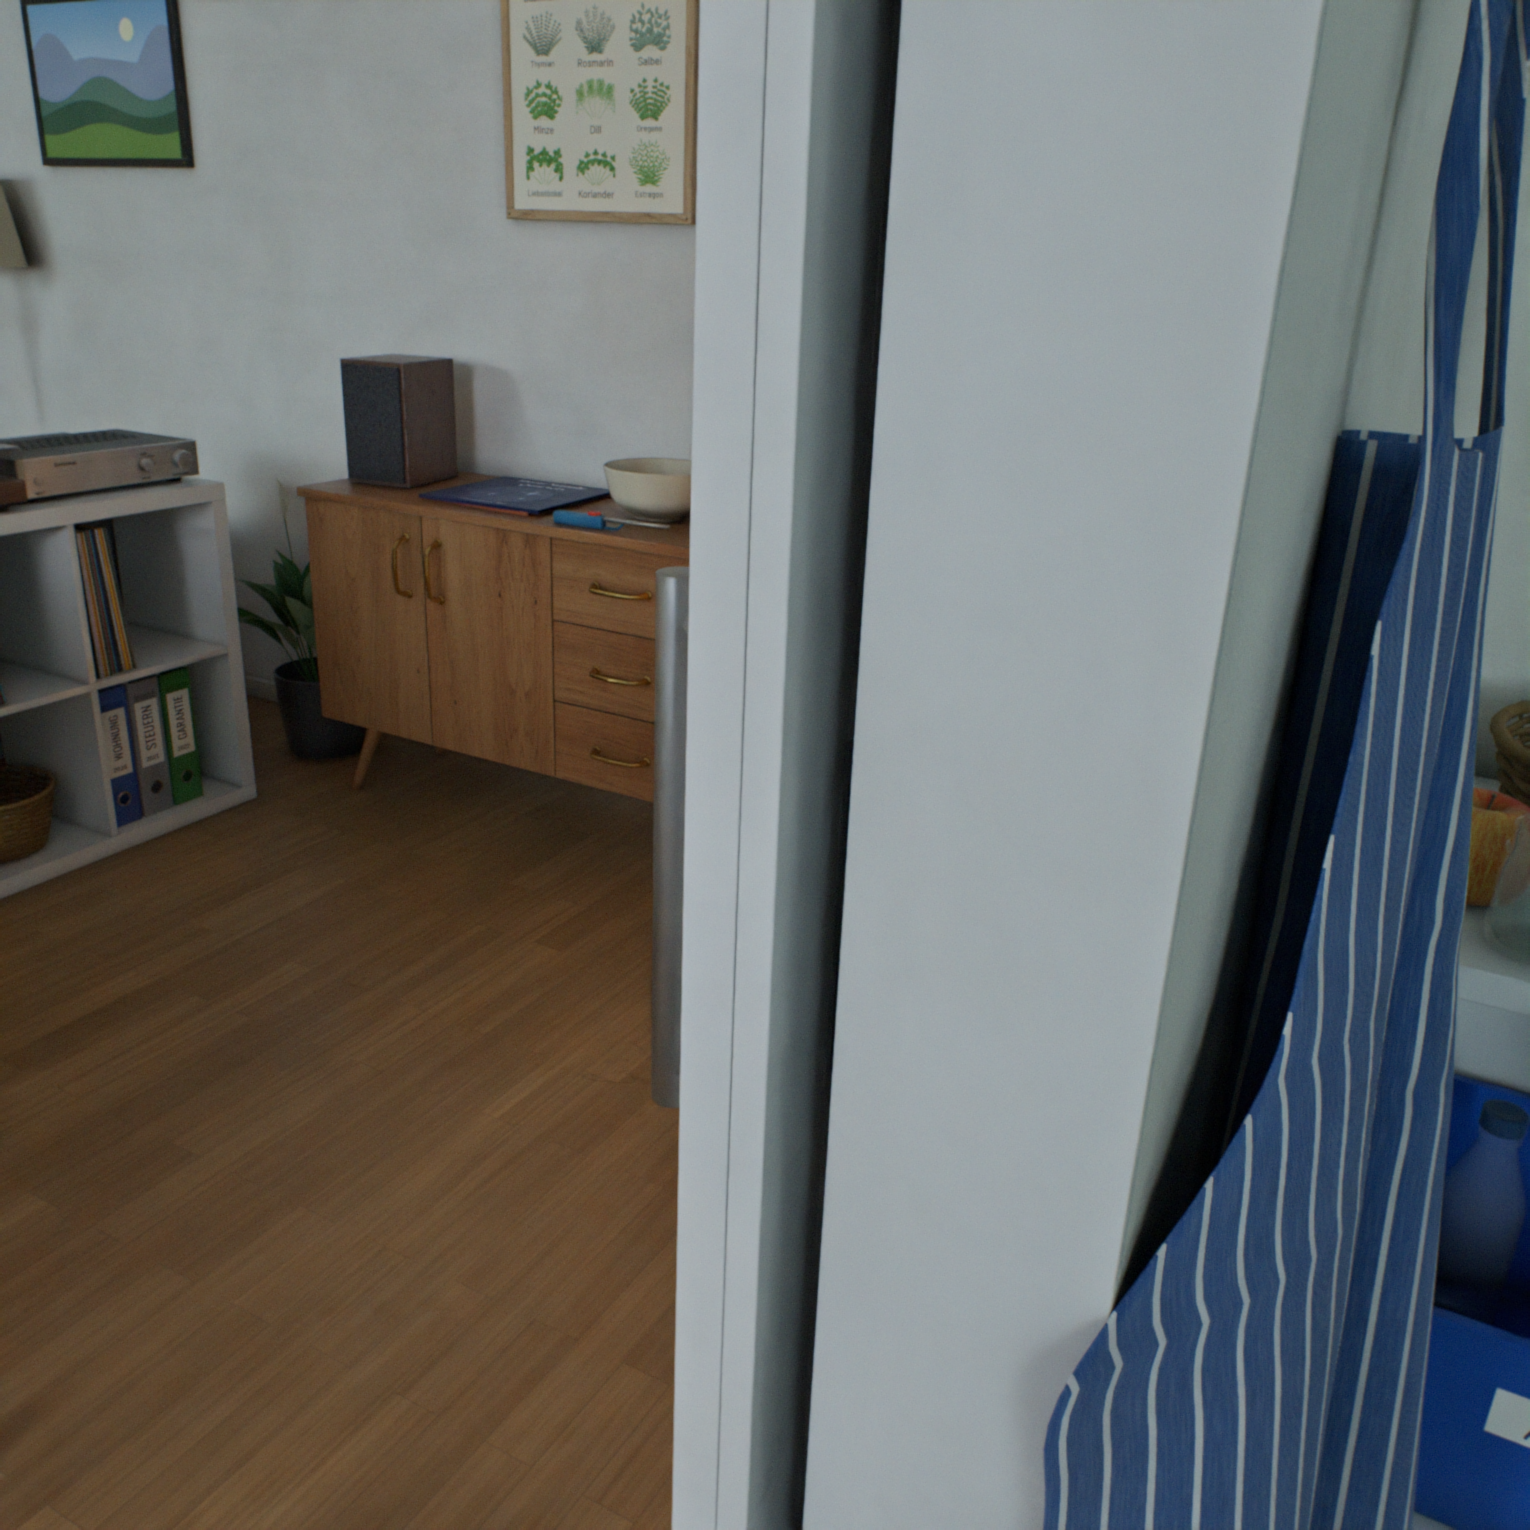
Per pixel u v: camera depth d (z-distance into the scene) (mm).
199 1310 1741
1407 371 801
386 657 3120
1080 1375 500
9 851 2830
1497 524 1073
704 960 524
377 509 2998
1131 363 400
